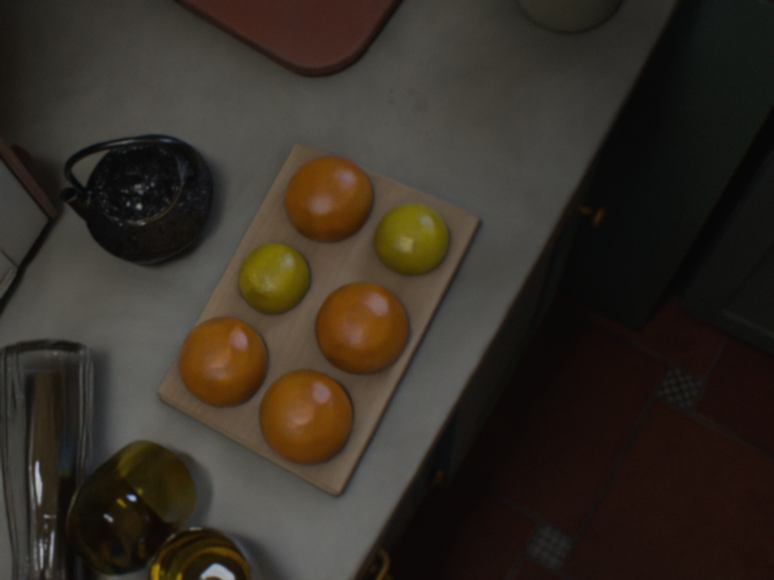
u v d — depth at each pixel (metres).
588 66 0.834
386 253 0.802
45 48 1.014
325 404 0.764
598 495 1.533
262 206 0.869
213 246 0.888
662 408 1.542
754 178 1.140
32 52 1.018
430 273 0.804
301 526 0.788
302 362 0.814
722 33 0.908
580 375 1.597
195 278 0.884
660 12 0.829
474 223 0.807
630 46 0.828
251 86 0.928
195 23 0.969
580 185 0.825
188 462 0.833
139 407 0.862
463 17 0.884
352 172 0.820
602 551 1.505
